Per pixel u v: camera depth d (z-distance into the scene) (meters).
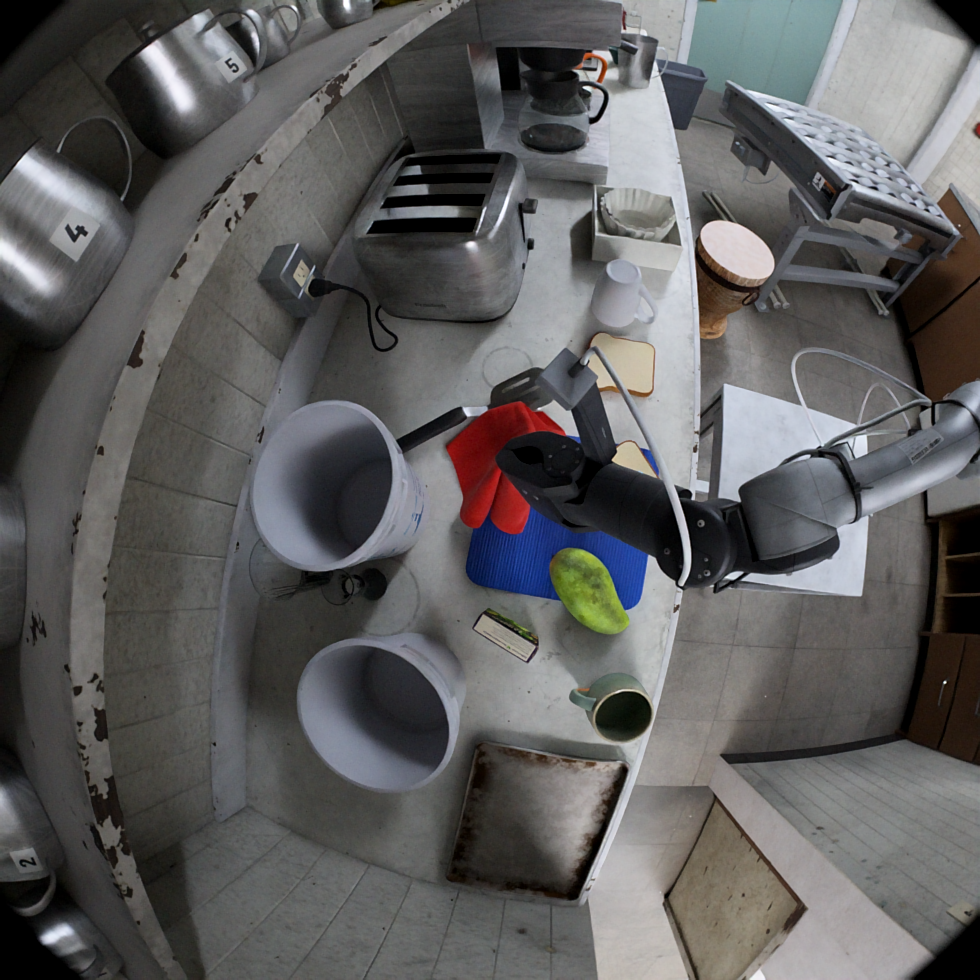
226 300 0.435
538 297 0.667
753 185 1.696
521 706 0.526
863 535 0.550
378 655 0.556
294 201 0.493
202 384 0.434
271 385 0.582
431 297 0.598
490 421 0.595
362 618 0.577
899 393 1.336
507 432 0.585
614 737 0.448
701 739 1.162
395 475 0.404
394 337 0.672
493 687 0.537
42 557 0.103
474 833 0.479
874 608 1.160
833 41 0.685
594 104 0.721
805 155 0.847
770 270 1.054
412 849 0.478
